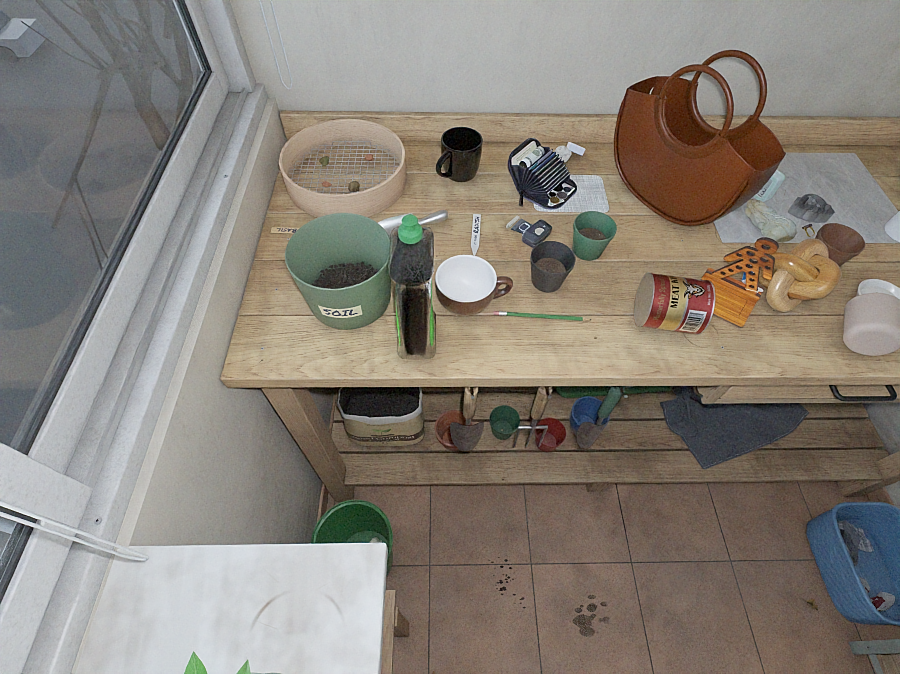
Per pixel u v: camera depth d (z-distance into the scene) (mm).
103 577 551
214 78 944
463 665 1307
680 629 1364
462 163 1026
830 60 1036
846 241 943
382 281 794
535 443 1471
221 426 813
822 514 1472
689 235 1003
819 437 1502
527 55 1017
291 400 939
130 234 699
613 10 949
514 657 1319
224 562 564
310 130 1077
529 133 1142
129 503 598
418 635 1342
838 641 1357
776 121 1127
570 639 1345
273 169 1068
